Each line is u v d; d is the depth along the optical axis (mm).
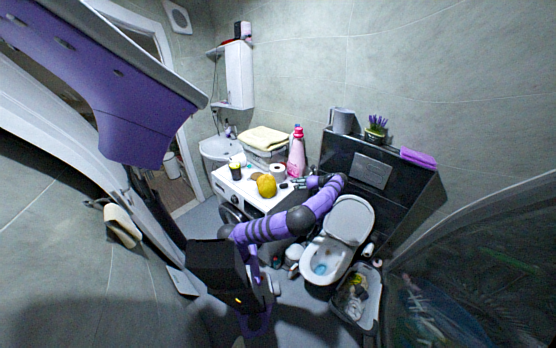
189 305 915
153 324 538
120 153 227
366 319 799
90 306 405
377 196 909
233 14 1063
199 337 771
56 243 426
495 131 518
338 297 972
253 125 1583
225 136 1868
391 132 783
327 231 1213
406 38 545
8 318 310
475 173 585
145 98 202
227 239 404
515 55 456
